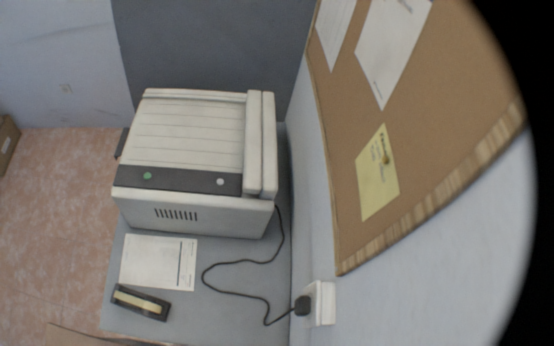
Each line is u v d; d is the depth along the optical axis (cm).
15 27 105.4
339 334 40.2
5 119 161.6
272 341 67.4
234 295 73.3
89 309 131.7
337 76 48.9
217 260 77.7
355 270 39.5
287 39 74.7
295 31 71.7
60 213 157.2
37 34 114.2
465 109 16.4
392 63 28.4
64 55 131.4
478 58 13.3
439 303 19.1
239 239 81.0
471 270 15.7
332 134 52.0
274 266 77.6
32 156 176.8
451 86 17.9
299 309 46.1
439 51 18.7
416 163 24.8
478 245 15.4
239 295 72.9
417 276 23.8
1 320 118.4
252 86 93.1
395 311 26.5
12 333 116.1
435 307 19.5
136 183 64.7
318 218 60.7
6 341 112.5
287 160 94.8
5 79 140.3
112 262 75.4
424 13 19.3
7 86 146.5
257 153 65.2
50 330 60.8
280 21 69.4
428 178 22.6
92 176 170.9
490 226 14.2
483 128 14.3
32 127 189.3
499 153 12.7
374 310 31.4
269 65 84.4
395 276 28.2
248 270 76.8
